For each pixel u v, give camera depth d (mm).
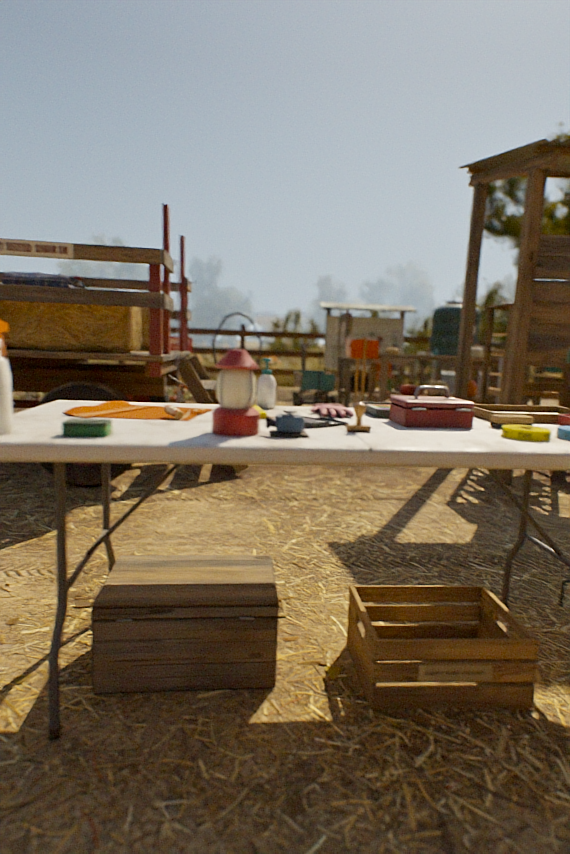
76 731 1329
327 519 2969
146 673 1463
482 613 1738
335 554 2477
